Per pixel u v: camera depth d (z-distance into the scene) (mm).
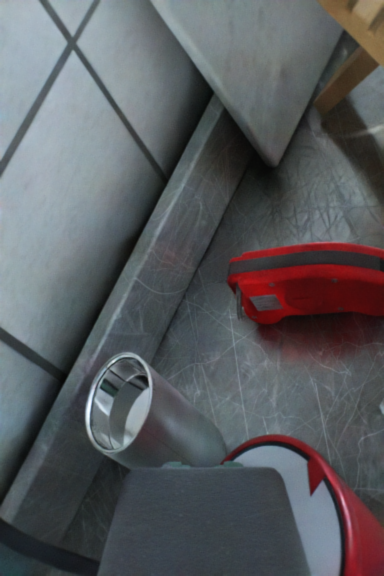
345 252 344
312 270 346
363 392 357
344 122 445
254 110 433
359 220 405
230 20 410
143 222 453
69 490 418
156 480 100
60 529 422
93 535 417
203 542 82
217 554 79
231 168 461
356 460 344
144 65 412
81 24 367
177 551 80
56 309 411
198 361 429
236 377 407
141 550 80
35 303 396
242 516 89
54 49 355
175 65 435
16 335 391
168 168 458
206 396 414
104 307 415
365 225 401
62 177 385
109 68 390
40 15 343
